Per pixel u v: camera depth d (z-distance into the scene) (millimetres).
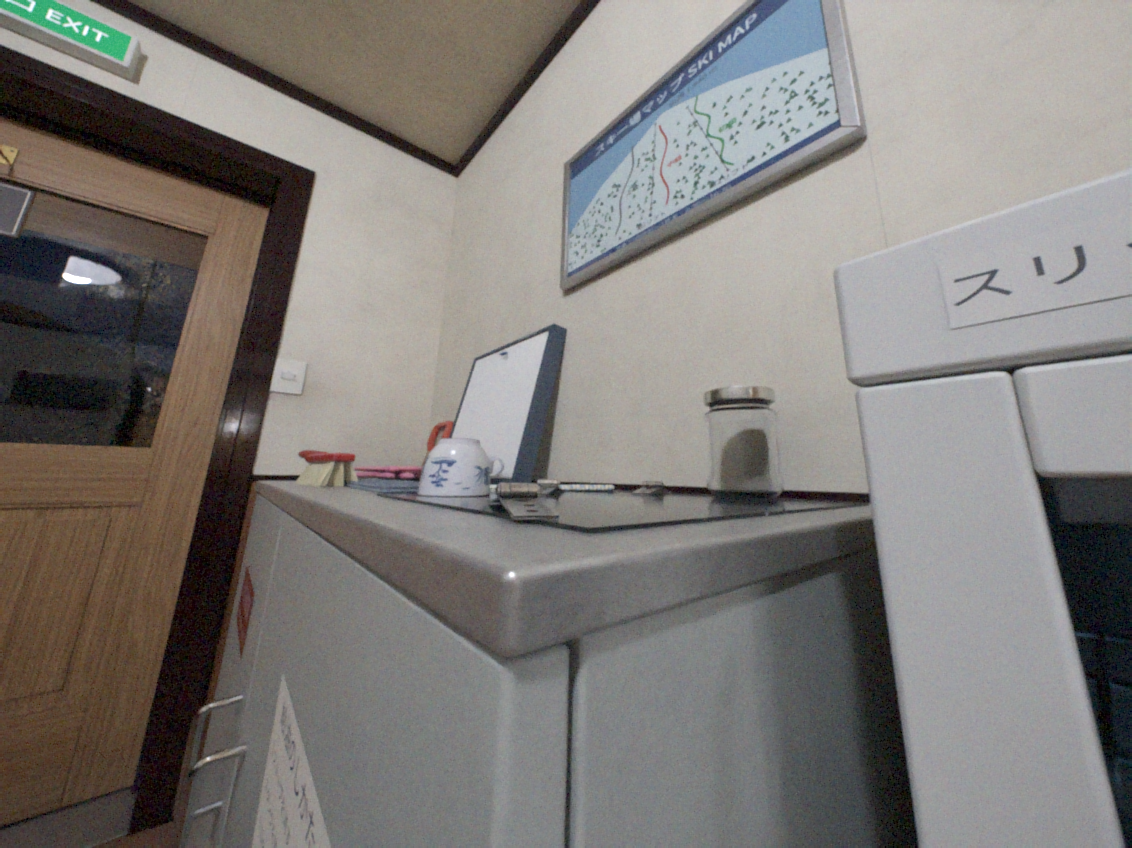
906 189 419
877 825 193
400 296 1328
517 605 92
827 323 454
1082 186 111
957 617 115
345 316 1213
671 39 740
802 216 497
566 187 885
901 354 135
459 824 96
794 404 466
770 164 526
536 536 144
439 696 114
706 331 574
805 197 498
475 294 1219
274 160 1153
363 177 1317
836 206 469
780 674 162
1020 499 110
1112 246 105
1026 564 107
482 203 1303
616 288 736
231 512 971
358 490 465
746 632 153
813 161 492
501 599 93
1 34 876
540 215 999
